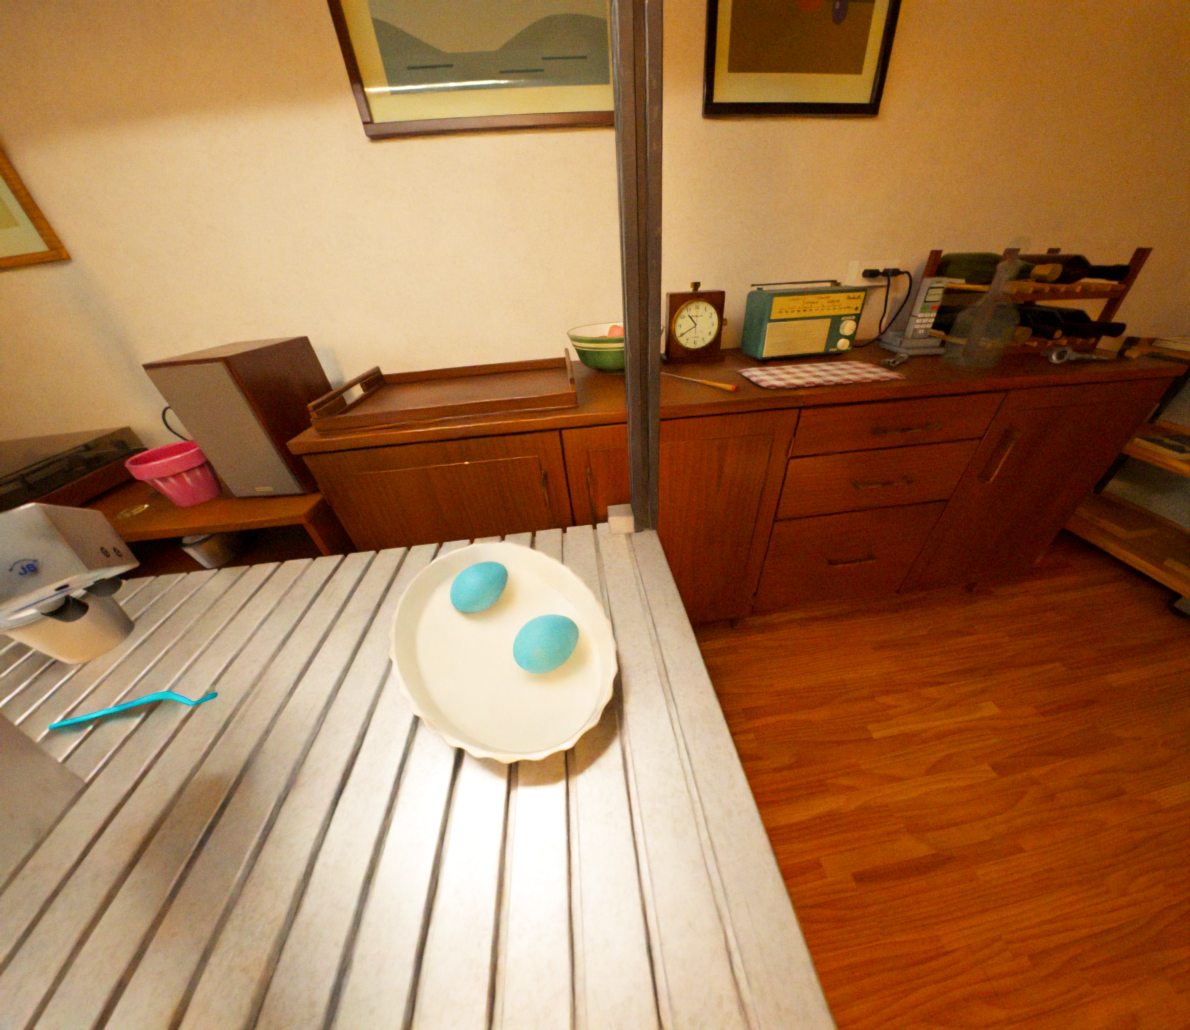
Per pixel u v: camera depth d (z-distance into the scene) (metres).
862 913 0.679
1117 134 0.904
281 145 0.759
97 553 0.226
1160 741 0.867
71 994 0.205
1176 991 0.540
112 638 0.442
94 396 0.980
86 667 0.420
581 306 1.012
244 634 0.457
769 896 0.242
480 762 0.324
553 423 0.694
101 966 0.217
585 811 0.290
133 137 0.716
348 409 0.762
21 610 0.222
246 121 0.730
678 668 0.392
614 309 1.025
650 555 0.546
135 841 0.277
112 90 0.673
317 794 0.306
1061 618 1.200
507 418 0.693
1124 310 1.192
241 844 0.277
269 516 0.778
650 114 0.319
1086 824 0.752
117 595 0.526
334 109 0.739
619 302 1.017
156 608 0.501
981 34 0.775
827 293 0.874
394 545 0.811
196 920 0.239
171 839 0.279
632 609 0.463
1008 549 1.088
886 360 0.851
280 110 0.728
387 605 0.489
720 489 0.828
